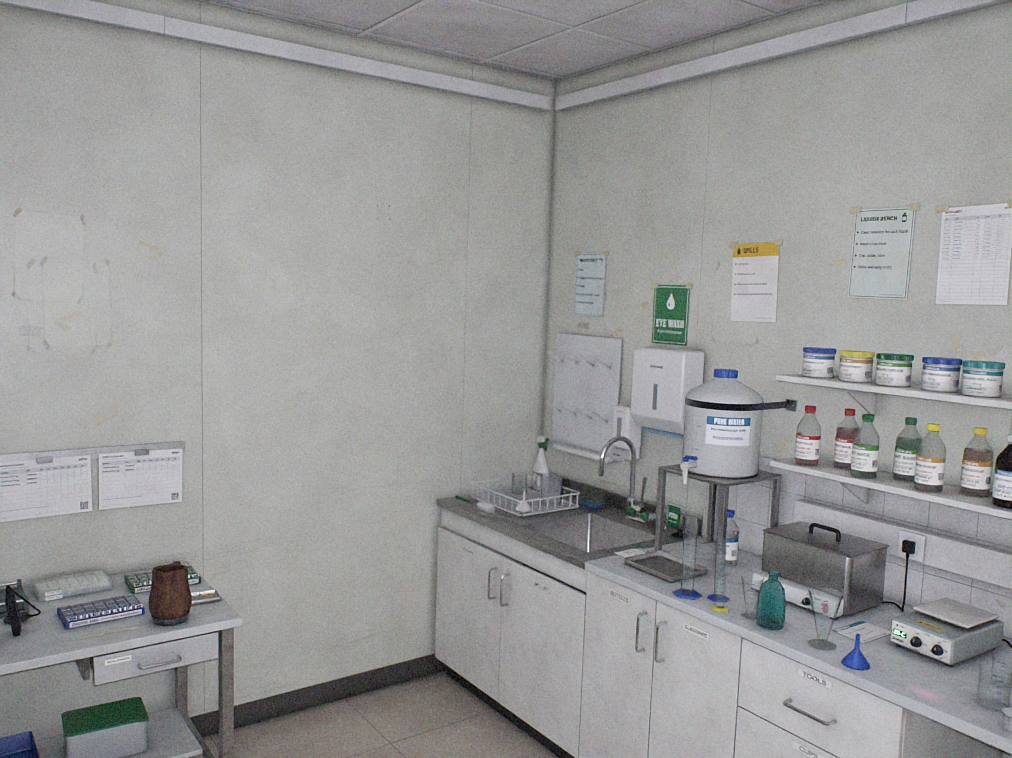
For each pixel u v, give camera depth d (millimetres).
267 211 3330
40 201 2867
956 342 2575
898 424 2736
